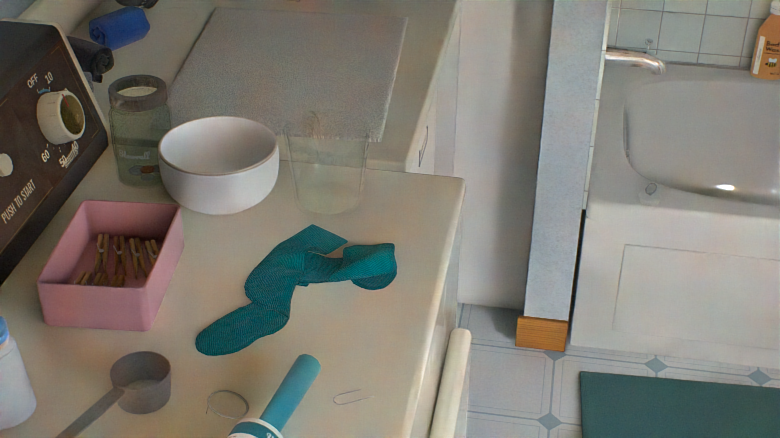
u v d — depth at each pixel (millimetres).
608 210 2457
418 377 1203
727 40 2989
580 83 2305
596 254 2535
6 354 1096
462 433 1562
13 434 1121
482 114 2525
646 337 2635
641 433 2428
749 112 2997
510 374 2596
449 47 2435
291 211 1463
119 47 1893
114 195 1489
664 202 2463
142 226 1381
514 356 2649
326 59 1865
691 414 2478
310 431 1131
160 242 1391
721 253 2481
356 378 1197
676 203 2460
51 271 1270
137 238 1383
